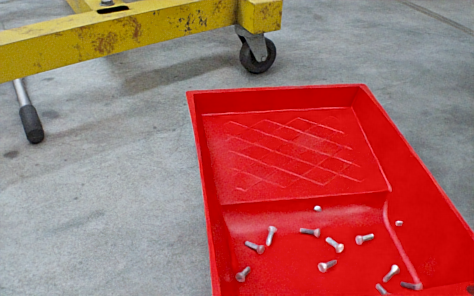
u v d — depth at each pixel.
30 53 0.718
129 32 0.799
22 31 0.727
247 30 0.898
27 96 0.854
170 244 0.600
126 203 0.659
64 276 0.553
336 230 0.622
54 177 0.700
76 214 0.638
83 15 0.783
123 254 0.584
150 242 0.602
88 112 0.848
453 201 0.673
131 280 0.552
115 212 0.644
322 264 0.560
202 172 0.569
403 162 0.626
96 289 0.539
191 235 0.613
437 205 0.548
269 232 0.606
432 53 1.096
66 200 0.660
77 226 0.620
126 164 0.729
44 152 0.749
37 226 0.617
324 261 0.579
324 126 0.740
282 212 0.626
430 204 0.560
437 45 1.136
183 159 0.743
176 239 0.607
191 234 0.615
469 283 0.438
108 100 0.883
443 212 0.536
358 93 0.769
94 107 0.862
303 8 1.310
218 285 0.436
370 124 0.719
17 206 0.647
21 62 0.717
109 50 0.794
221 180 0.645
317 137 0.719
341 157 0.688
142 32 0.813
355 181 0.651
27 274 0.552
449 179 0.715
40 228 0.615
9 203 0.651
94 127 0.809
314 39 1.134
